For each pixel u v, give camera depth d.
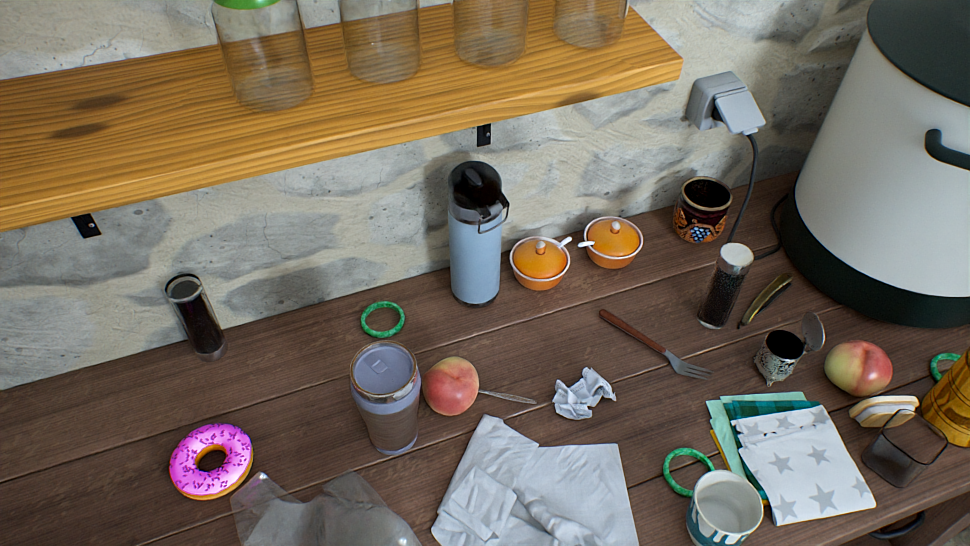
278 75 0.787
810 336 1.065
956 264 1.045
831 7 1.147
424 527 0.948
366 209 1.088
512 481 0.977
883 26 0.992
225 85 0.773
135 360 1.114
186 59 0.804
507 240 1.261
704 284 1.230
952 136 0.926
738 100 1.123
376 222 1.115
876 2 1.039
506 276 1.236
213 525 0.948
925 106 0.931
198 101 0.754
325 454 1.014
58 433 1.033
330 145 0.725
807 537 0.948
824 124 1.145
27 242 0.921
